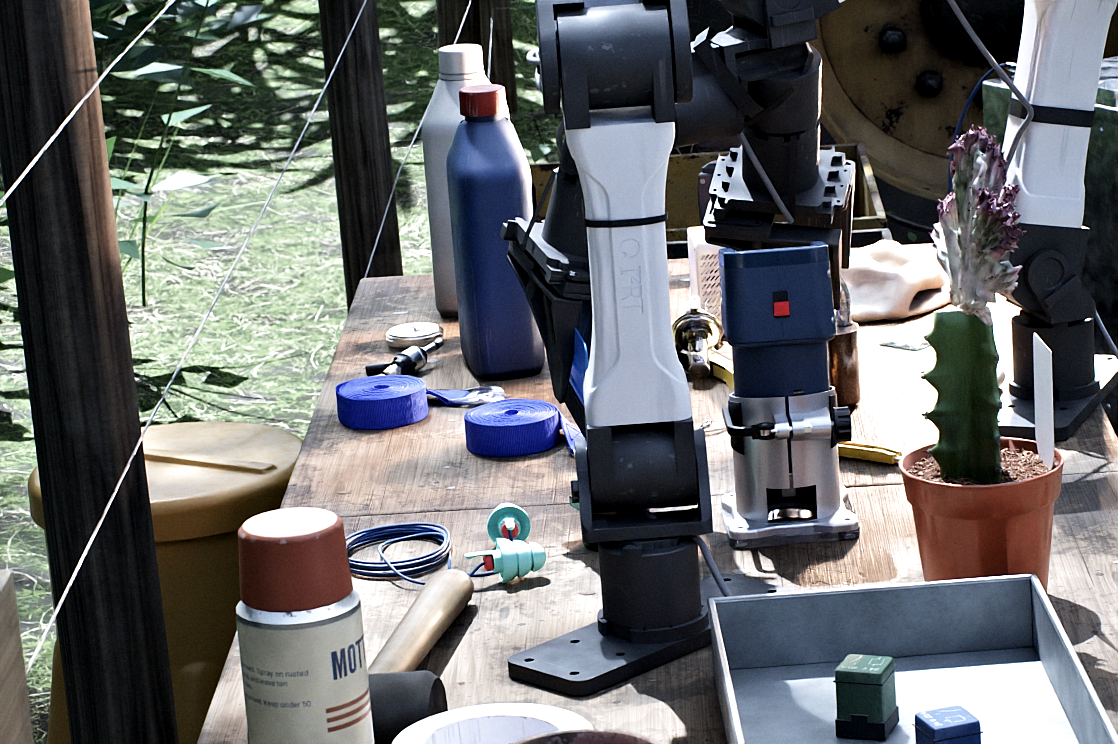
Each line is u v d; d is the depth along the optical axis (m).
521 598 2.208
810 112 2.421
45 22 2.454
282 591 1.706
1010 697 1.969
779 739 1.930
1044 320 2.510
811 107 2.419
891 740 1.917
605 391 2.054
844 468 2.437
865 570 2.215
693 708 1.995
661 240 2.027
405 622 2.088
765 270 2.241
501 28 8.147
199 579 4.049
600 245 2.025
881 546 2.261
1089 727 1.851
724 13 5.203
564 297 2.277
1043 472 2.108
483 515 2.387
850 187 2.497
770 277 2.242
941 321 2.085
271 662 1.716
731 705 1.860
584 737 1.346
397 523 2.383
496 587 2.233
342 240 4.883
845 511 2.299
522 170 2.691
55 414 2.544
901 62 5.377
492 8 8.126
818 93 2.421
